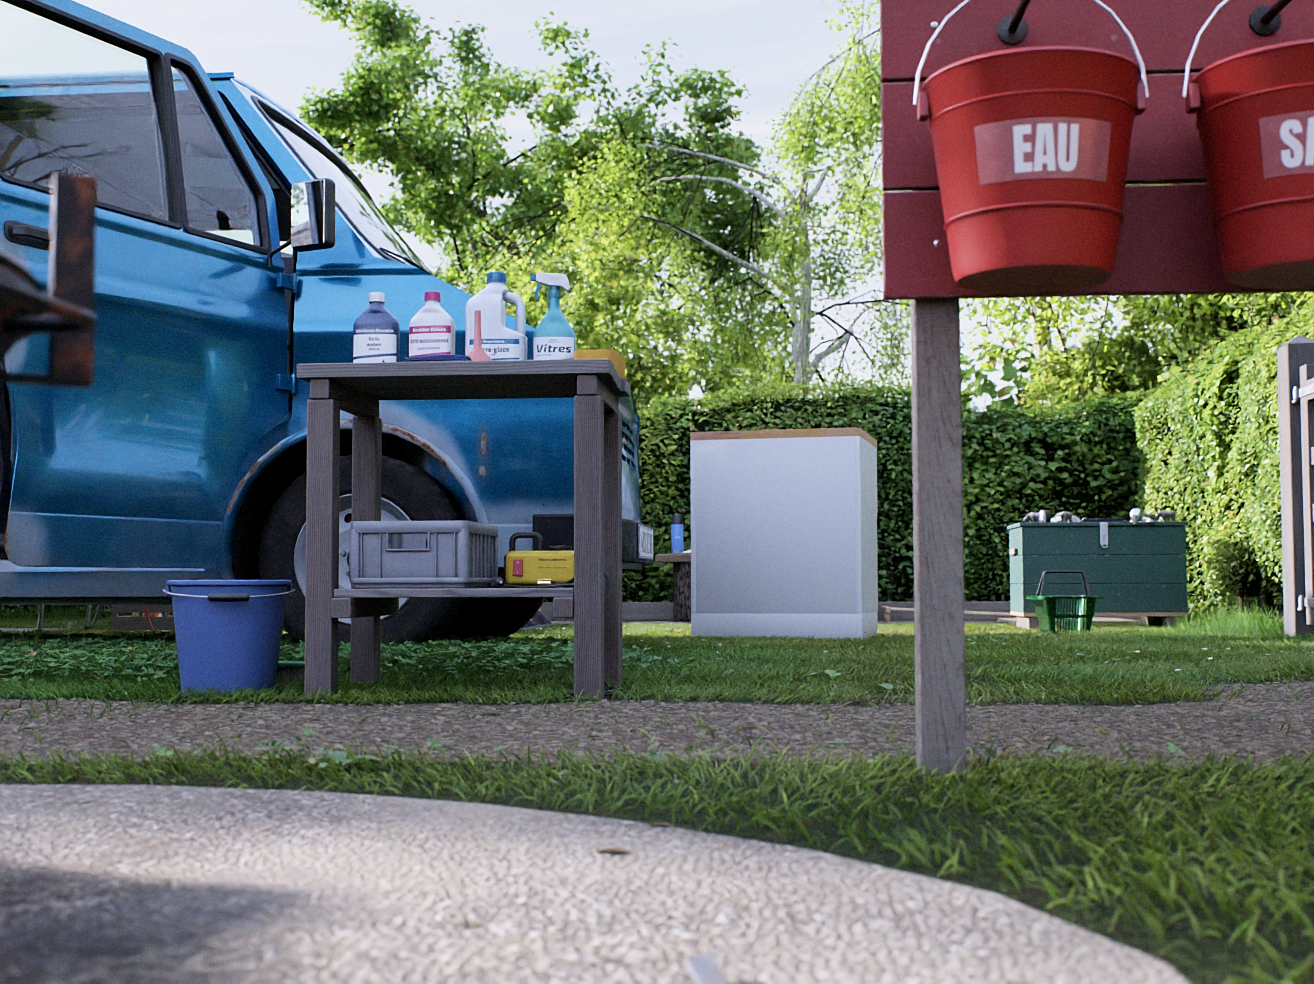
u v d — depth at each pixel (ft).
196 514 14.202
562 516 15.292
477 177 78.522
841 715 9.498
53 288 3.315
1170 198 6.482
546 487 15.375
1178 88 6.505
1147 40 6.528
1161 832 4.850
